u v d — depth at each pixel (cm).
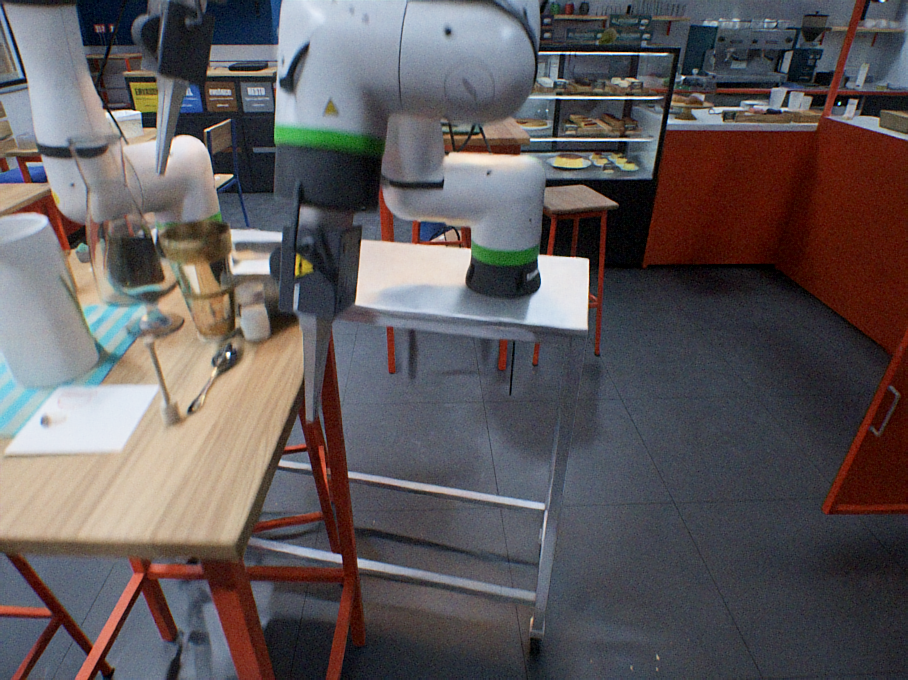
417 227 296.8
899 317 273.0
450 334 294.7
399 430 227.8
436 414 236.9
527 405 242.6
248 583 62.4
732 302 328.8
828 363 272.6
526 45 47.0
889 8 502.3
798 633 153.9
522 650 149.8
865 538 181.8
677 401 245.6
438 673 144.5
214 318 78.5
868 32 511.6
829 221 320.0
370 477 176.5
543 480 204.2
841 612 159.3
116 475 57.9
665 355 278.1
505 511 191.5
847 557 175.5
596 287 345.2
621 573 170.5
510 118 246.0
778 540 181.2
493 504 168.9
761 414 237.9
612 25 323.5
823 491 199.8
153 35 67.8
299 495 197.1
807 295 337.7
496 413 237.7
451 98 48.7
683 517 189.5
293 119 49.5
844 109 341.5
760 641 152.0
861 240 296.4
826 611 159.6
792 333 297.8
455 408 240.5
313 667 145.6
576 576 169.6
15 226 69.2
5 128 385.0
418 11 46.5
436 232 365.6
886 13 504.2
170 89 70.4
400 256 129.2
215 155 497.5
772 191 347.1
